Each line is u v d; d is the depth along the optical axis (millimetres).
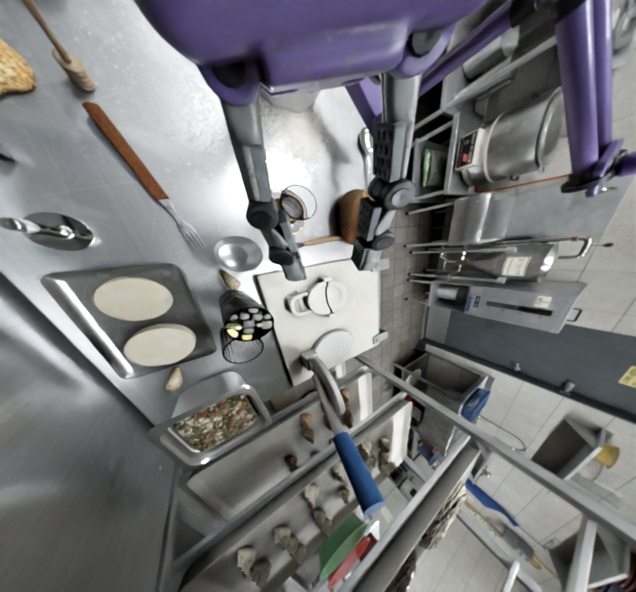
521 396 1954
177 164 252
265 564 381
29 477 166
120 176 229
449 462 358
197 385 350
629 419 1422
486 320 2044
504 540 2676
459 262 1725
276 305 379
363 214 81
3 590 130
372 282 514
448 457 362
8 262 207
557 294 1191
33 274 218
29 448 174
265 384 454
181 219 270
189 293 297
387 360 2476
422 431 2514
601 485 1683
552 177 1300
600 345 1452
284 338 416
